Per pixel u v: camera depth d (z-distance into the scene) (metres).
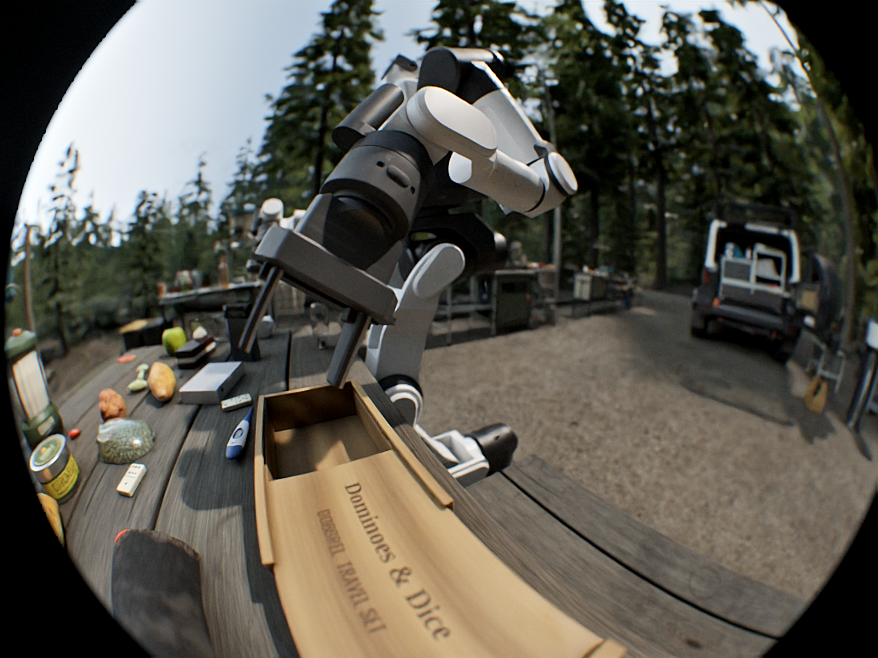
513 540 0.153
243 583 0.080
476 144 0.230
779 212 1.281
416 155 0.197
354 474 0.163
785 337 1.690
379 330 0.667
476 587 0.087
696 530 0.564
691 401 1.537
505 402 1.773
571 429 1.428
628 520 0.395
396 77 0.466
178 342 0.421
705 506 0.656
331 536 0.109
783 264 1.592
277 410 0.250
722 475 0.777
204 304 4.121
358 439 0.262
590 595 0.253
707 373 1.971
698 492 0.748
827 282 0.725
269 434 0.213
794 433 0.737
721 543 0.440
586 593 0.259
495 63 0.348
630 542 0.340
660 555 0.284
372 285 0.191
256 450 0.160
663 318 4.662
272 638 0.050
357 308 0.197
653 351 2.706
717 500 0.653
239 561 0.095
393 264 0.207
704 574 0.192
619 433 1.331
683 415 1.385
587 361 2.482
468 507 0.187
